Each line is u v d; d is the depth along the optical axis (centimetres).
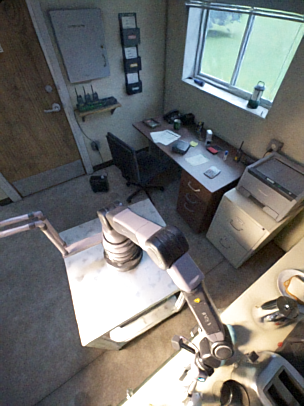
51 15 147.7
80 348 144.3
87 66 182.7
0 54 151.4
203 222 193.3
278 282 88.8
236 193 156.8
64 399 126.5
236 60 176.9
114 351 143.4
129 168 186.4
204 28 193.4
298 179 136.7
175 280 41.7
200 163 177.3
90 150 253.1
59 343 146.1
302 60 124.0
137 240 49.2
